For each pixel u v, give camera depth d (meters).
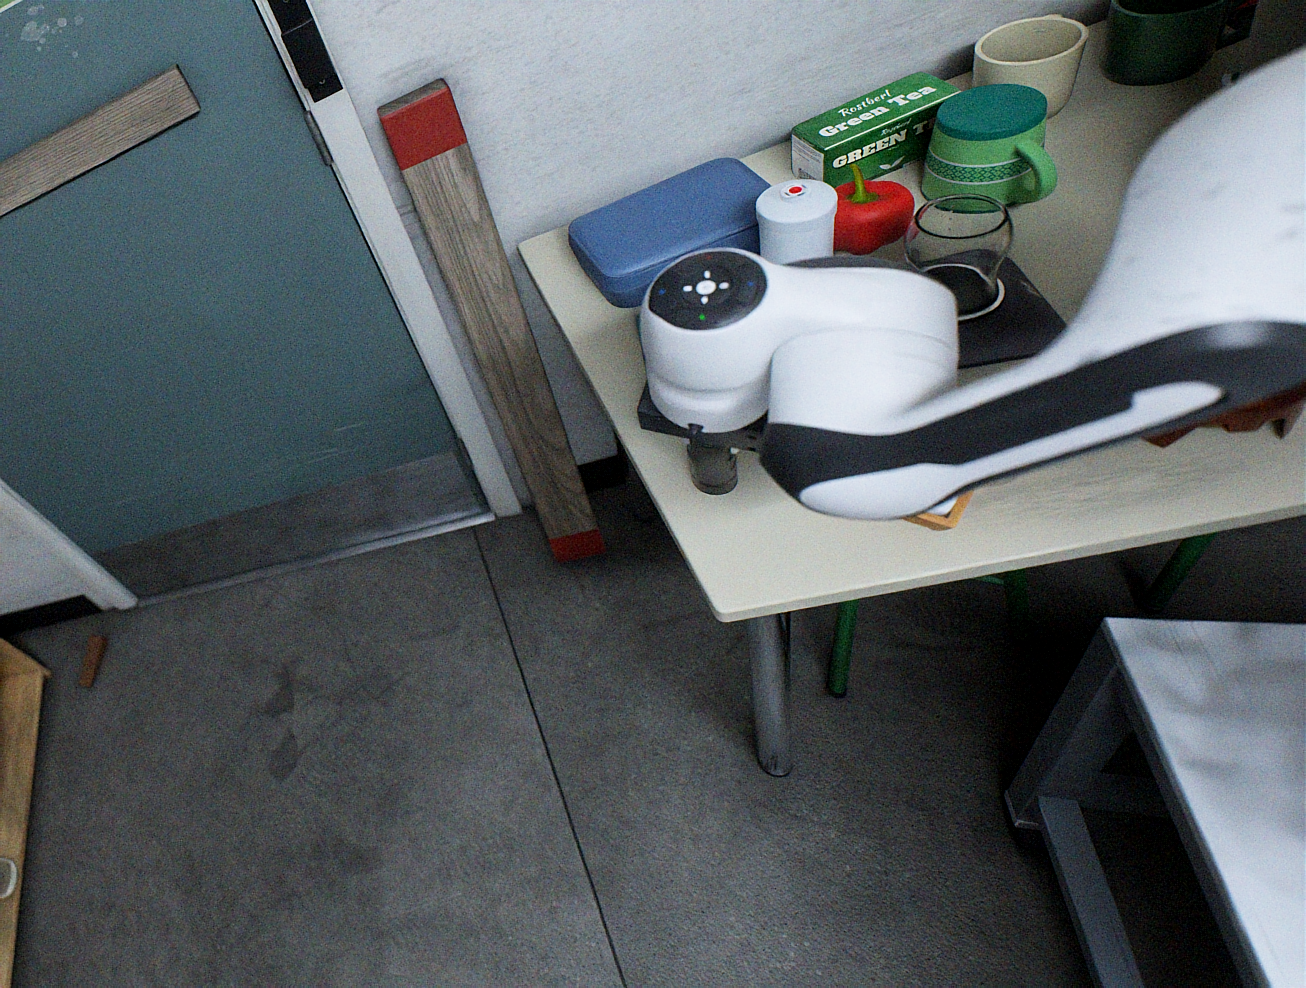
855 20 0.921
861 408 0.492
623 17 0.935
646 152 1.058
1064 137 0.834
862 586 0.689
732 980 1.061
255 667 1.742
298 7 0.932
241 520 1.744
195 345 1.368
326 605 1.745
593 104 1.014
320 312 1.297
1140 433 0.386
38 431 1.562
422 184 1.057
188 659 1.847
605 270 0.964
